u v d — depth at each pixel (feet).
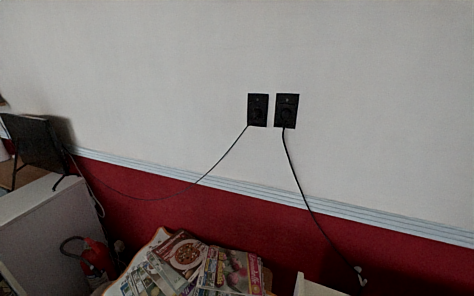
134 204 3.835
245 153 2.435
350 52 1.664
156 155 3.066
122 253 4.886
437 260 2.038
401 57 1.554
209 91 2.304
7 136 4.737
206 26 2.037
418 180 1.830
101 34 2.590
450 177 1.727
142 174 3.382
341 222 2.291
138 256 3.152
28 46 3.254
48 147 3.534
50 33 2.944
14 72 3.698
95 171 3.924
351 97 1.784
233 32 1.959
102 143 3.484
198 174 2.826
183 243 3.181
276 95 2.004
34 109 3.921
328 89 1.830
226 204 2.889
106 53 2.679
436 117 1.610
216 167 2.696
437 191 1.805
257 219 2.768
